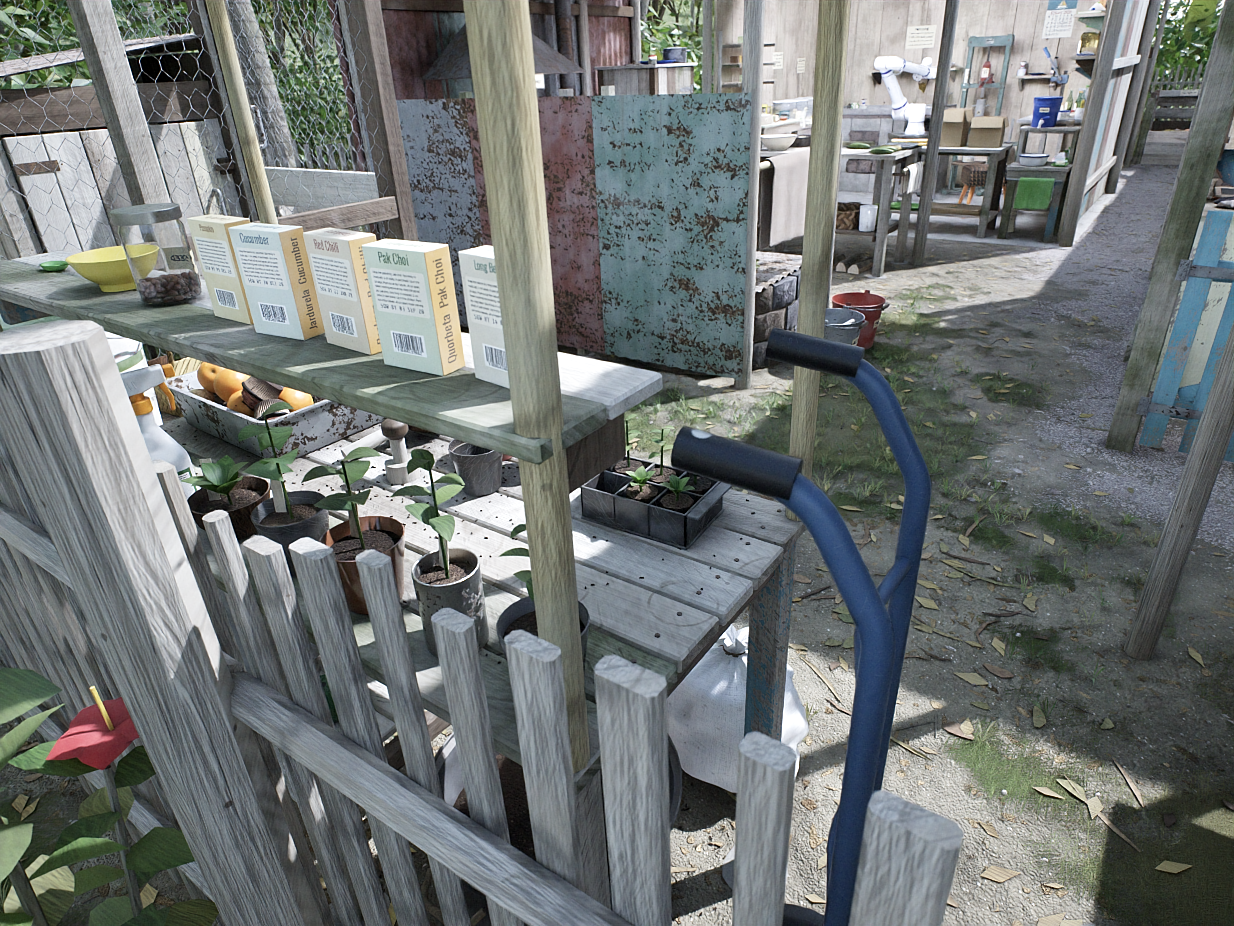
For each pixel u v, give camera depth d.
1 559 1.311
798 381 1.067
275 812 0.837
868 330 4.224
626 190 3.756
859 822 0.677
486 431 0.617
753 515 1.183
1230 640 2.109
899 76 9.056
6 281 1.167
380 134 2.638
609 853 0.520
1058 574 2.403
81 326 0.592
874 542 2.601
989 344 4.289
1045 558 2.480
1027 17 8.145
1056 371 3.894
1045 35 8.114
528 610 0.875
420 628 0.975
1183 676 1.997
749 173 3.378
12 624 1.490
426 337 0.714
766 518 1.174
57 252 1.365
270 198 1.640
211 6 1.467
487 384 0.702
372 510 1.244
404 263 0.689
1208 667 2.022
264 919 0.855
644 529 1.134
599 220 3.917
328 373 0.745
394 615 0.577
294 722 0.713
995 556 2.501
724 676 1.632
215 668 0.726
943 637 2.167
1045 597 2.305
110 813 0.806
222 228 0.855
